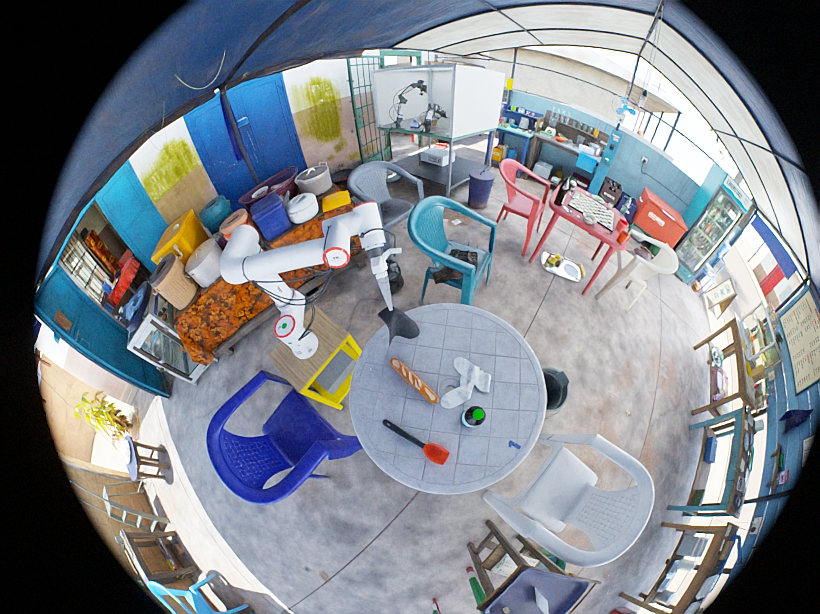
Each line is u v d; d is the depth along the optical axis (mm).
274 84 1200
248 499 492
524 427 755
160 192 884
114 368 534
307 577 692
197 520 666
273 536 842
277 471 751
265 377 883
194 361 1217
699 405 1236
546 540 527
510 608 311
